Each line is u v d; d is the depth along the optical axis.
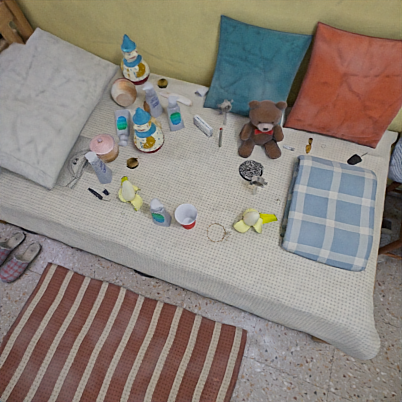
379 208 1.103
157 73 1.533
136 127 1.076
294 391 1.361
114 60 1.559
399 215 1.699
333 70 1.015
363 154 1.177
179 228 1.085
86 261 1.652
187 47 1.314
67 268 1.640
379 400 1.339
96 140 1.141
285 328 1.472
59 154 1.124
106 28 1.382
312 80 1.068
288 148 1.202
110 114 1.325
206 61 1.348
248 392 1.365
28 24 1.514
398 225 1.674
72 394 1.383
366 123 1.094
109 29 1.381
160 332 1.479
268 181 1.154
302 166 1.064
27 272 1.639
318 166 1.058
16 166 1.080
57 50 1.230
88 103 1.227
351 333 0.953
